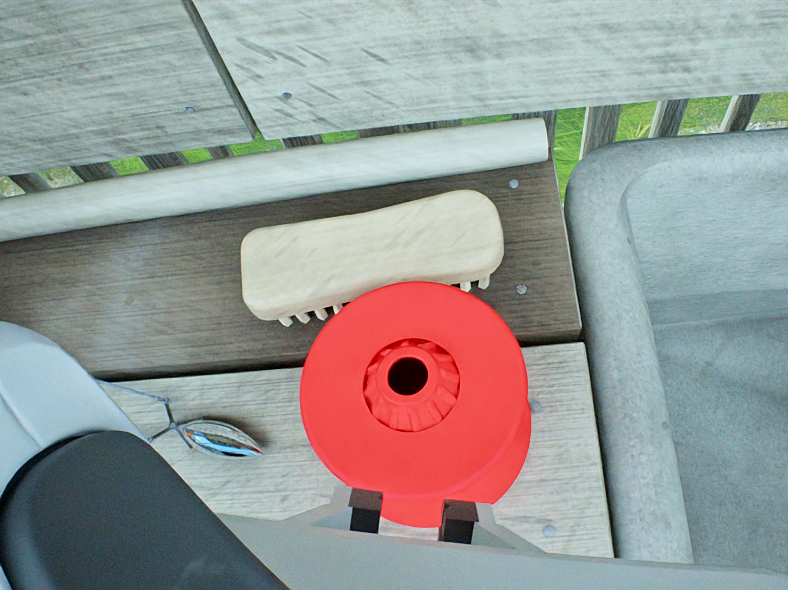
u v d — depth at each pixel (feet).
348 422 1.067
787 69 1.455
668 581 0.494
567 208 1.548
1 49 1.237
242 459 1.281
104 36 1.242
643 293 1.446
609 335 1.376
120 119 1.461
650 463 1.262
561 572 0.490
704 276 2.024
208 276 1.505
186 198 1.493
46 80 1.328
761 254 1.914
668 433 1.315
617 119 2.302
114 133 1.501
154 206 1.503
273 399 1.374
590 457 1.278
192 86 1.391
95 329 1.471
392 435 1.053
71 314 1.492
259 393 1.382
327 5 1.230
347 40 1.314
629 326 1.379
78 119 1.446
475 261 1.293
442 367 1.062
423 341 1.143
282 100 1.456
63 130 1.473
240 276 1.498
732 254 1.902
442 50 1.357
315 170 1.479
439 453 1.036
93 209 1.499
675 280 2.036
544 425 1.310
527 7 1.267
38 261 1.560
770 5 1.282
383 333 1.125
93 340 1.460
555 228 1.488
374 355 1.110
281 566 0.445
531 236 1.484
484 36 1.330
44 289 1.526
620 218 1.499
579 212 1.517
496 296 1.431
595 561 0.515
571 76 1.450
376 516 0.624
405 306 1.142
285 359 1.436
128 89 1.379
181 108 1.449
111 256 1.548
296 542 0.479
